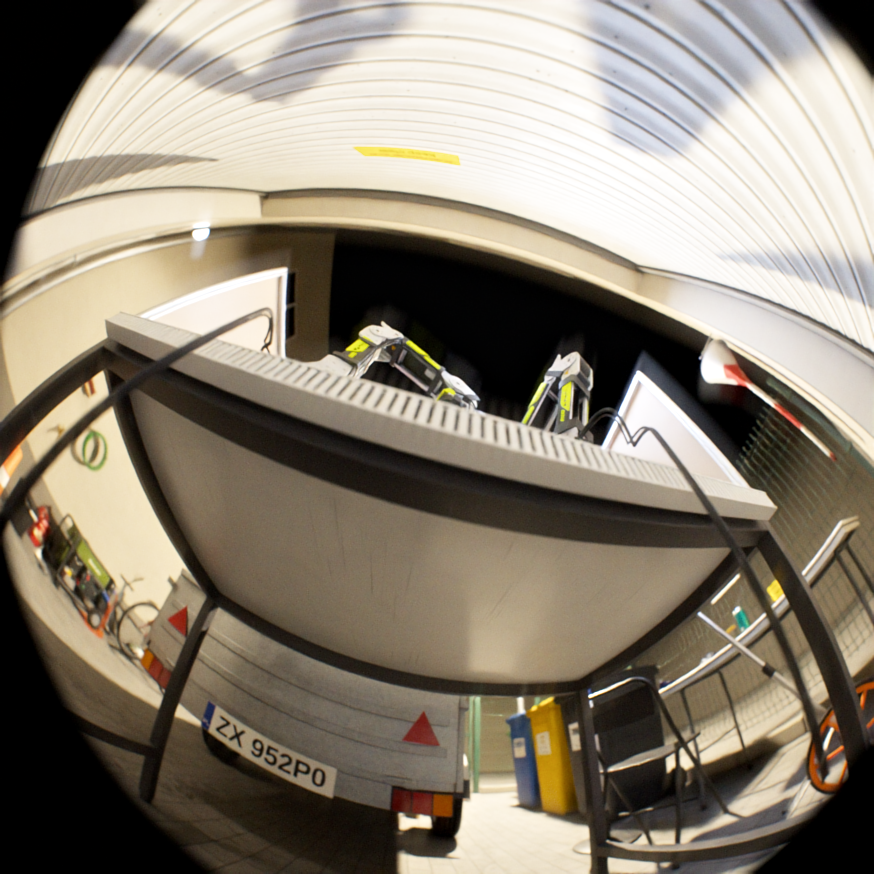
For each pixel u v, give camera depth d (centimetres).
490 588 39.3
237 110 20.9
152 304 135.4
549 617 44.7
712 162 20.2
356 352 54.7
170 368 21.8
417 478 24.3
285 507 33.0
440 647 52.3
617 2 6.2
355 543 35.2
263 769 67.5
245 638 61.5
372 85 24.9
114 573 79.1
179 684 25.6
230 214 92.6
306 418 23.3
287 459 23.9
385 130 42.6
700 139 17.6
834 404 30.9
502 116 32.5
